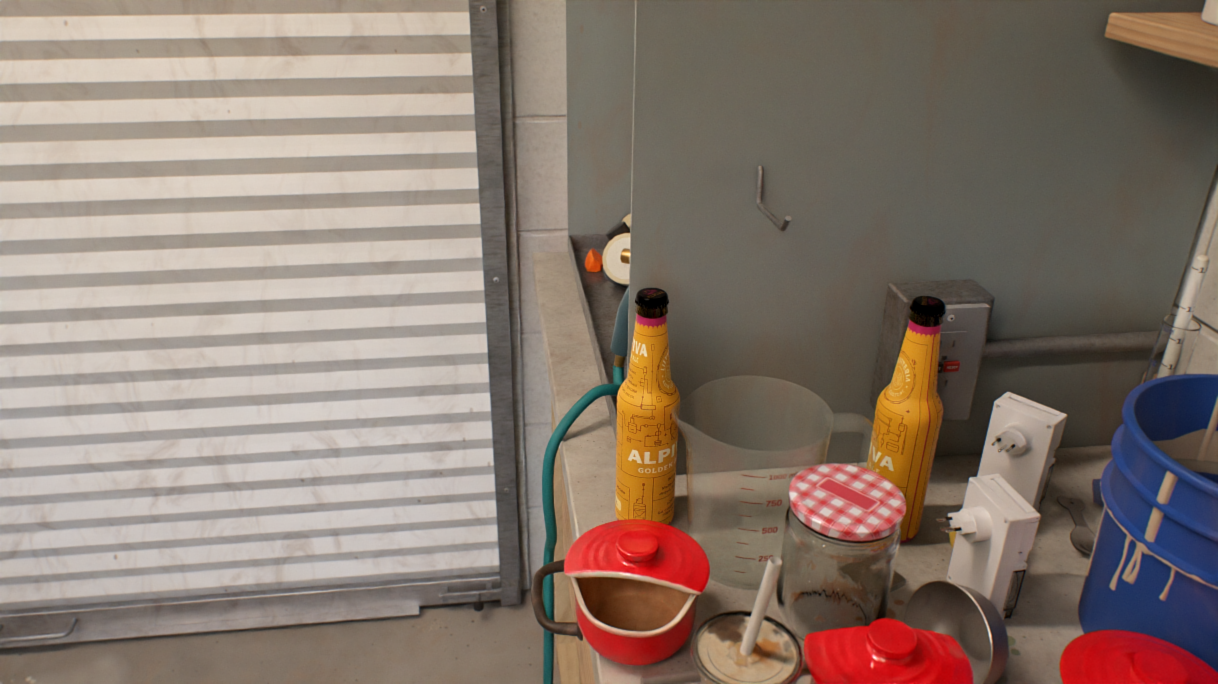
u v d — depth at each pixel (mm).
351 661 1832
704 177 788
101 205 1499
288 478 1772
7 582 1807
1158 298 904
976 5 751
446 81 1481
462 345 1698
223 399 1683
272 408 1712
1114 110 808
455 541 1892
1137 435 649
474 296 1658
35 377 1615
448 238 1610
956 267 859
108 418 1678
